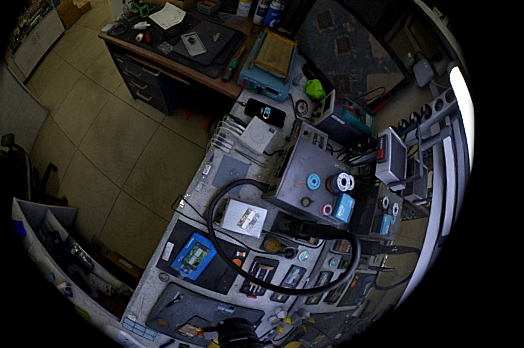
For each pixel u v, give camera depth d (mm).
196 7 869
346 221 373
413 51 388
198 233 468
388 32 555
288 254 346
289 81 649
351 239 219
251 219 473
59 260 437
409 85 407
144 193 1146
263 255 474
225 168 566
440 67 218
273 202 498
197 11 853
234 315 354
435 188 177
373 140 477
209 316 342
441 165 180
